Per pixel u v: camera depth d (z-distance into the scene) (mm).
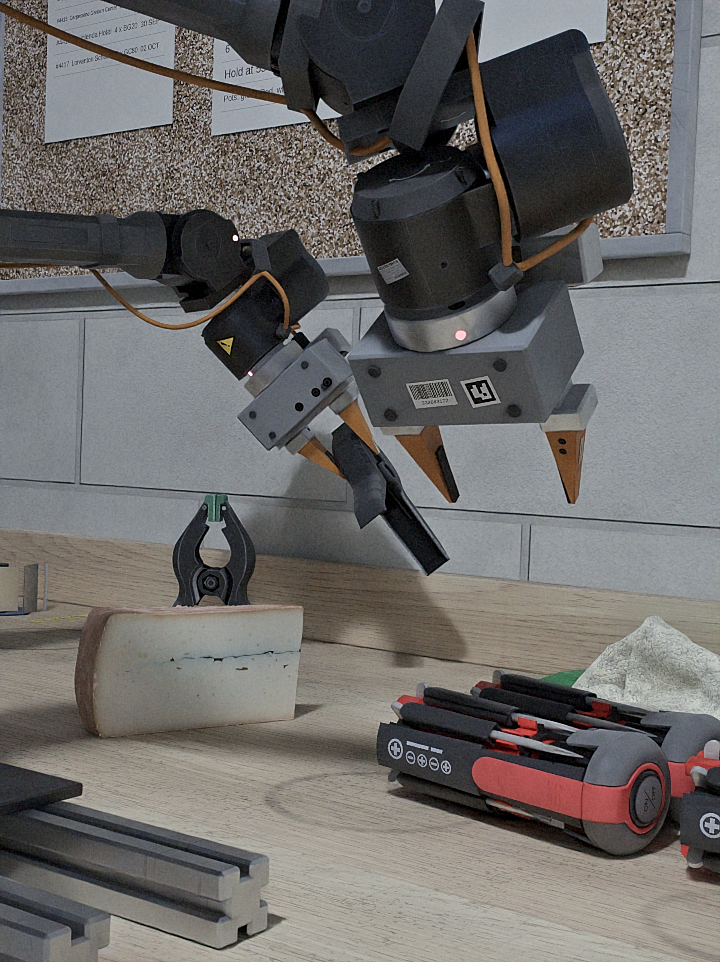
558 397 608
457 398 609
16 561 1619
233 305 1132
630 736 658
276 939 532
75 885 563
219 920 517
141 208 1498
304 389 1127
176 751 844
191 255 1091
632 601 1133
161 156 1478
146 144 1493
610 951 533
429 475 679
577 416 609
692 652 860
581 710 793
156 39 1479
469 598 1231
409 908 573
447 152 584
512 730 715
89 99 1544
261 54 579
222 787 761
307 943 529
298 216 1361
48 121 1587
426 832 687
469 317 587
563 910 578
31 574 1463
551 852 661
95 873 564
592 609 1155
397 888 598
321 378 1122
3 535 1633
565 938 545
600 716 746
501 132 562
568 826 708
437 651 1252
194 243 1092
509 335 588
